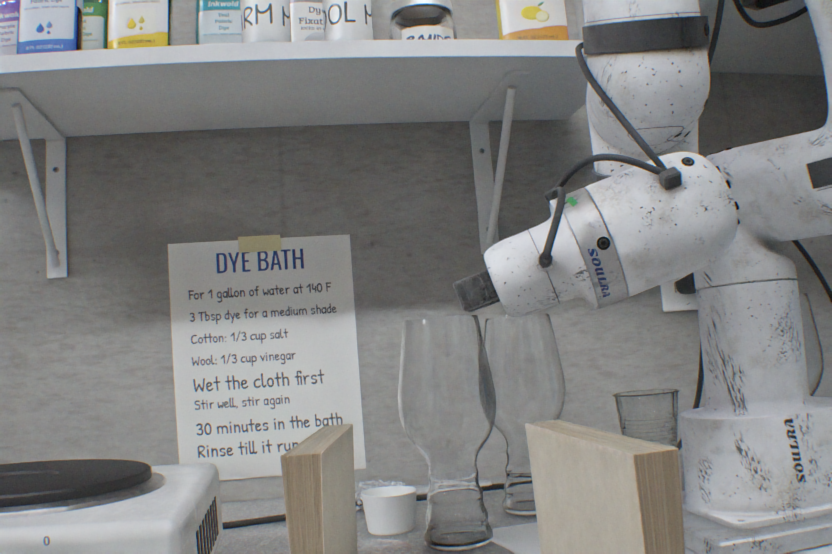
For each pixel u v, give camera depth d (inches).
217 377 35.10
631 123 19.42
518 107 36.75
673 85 18.46
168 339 35.02
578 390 37.77
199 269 35.55
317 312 36.17
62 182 34.88
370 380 36.25
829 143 20.48
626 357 38.36
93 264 34.87
